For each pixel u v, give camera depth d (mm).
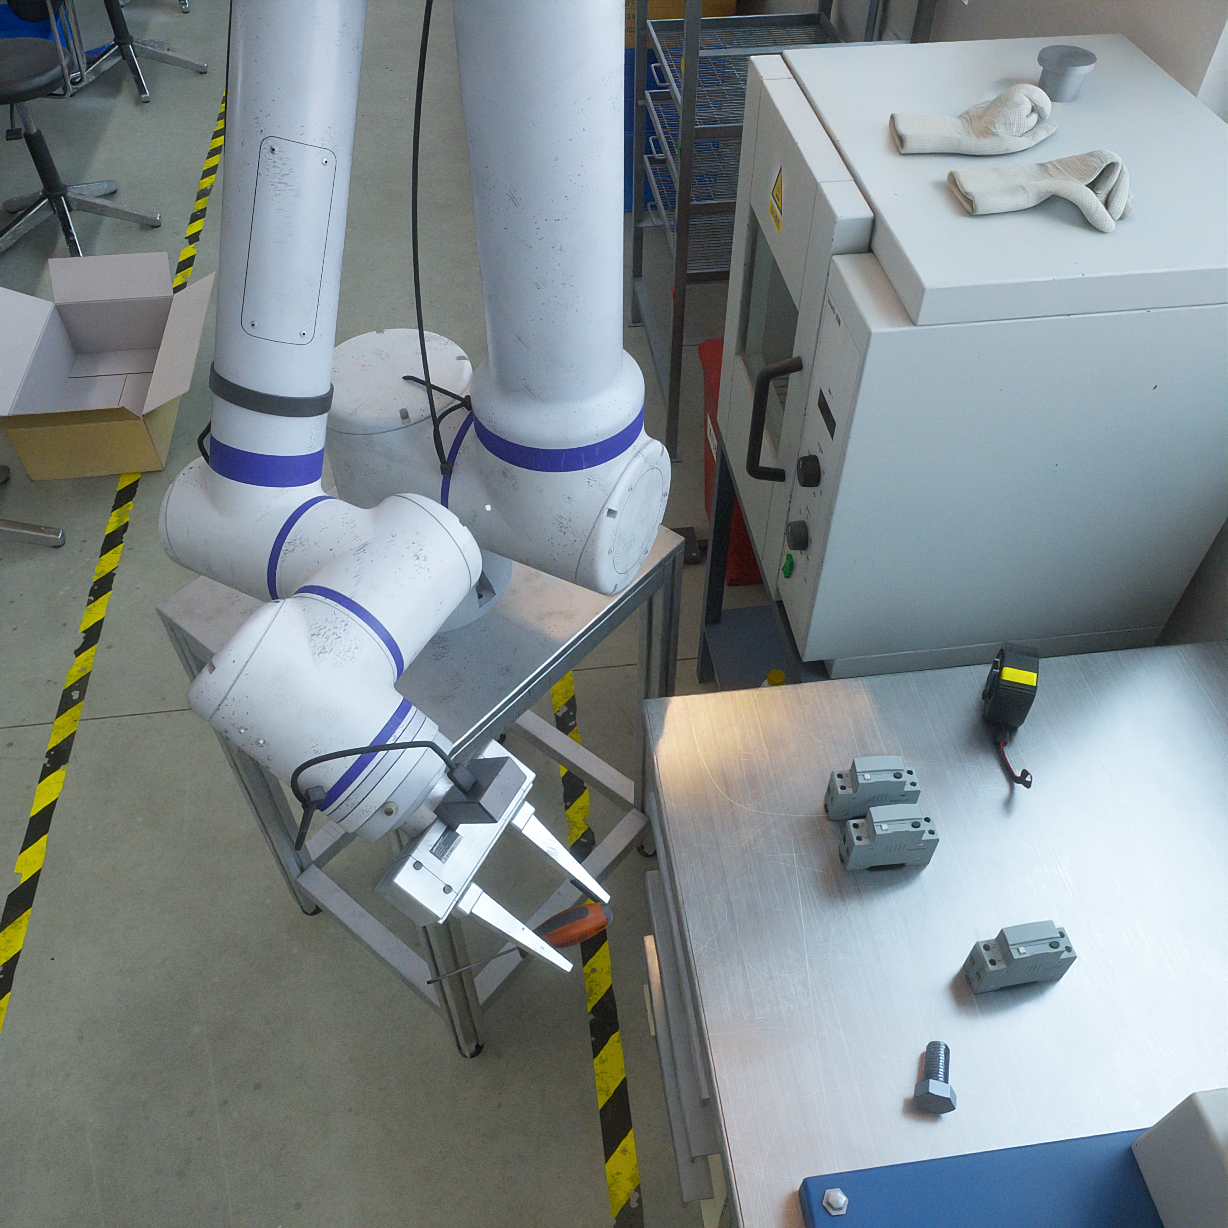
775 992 922
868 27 2172
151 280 2725
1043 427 1052
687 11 1820
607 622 1254
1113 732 1106
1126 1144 814
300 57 701
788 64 1240
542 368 882
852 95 1173
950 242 964
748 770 1074
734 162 2491
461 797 721
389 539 808
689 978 951
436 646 1192
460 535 836
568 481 947
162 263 2721
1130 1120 853
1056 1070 879
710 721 1114
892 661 1304
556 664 1202
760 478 1272
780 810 1043
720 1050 889
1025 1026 903
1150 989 925
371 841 767
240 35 703
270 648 728
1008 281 923
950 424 1034
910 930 960
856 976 932
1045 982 929
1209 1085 871
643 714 1125
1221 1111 716
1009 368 992
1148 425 1069
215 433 819
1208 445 1101
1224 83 1241
